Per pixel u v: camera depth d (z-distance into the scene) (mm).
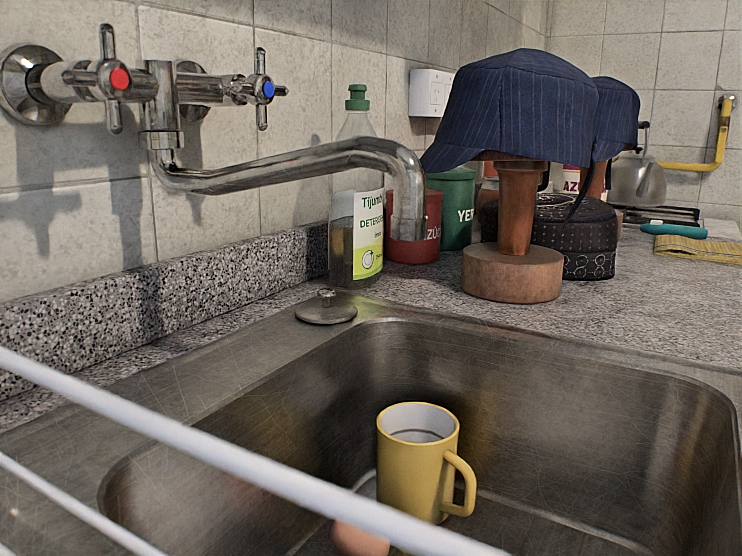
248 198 634
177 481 374
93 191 466
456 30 1061
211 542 406
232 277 600
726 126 1398
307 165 375
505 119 584
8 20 386
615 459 498
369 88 822
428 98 915
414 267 795
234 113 595
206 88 473
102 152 468
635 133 933
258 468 134
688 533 439
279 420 466
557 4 1591
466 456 577
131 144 491
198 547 395
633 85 1540
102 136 466
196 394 417
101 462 331
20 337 409
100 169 469
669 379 464
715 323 585
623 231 1084
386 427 555
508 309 623
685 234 1009
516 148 586
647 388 474
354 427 575
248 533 442
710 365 472
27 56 390
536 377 524
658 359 487
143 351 498
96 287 459
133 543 174
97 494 303
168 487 367
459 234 891
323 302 589
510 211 654
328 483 541
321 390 517
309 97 702
